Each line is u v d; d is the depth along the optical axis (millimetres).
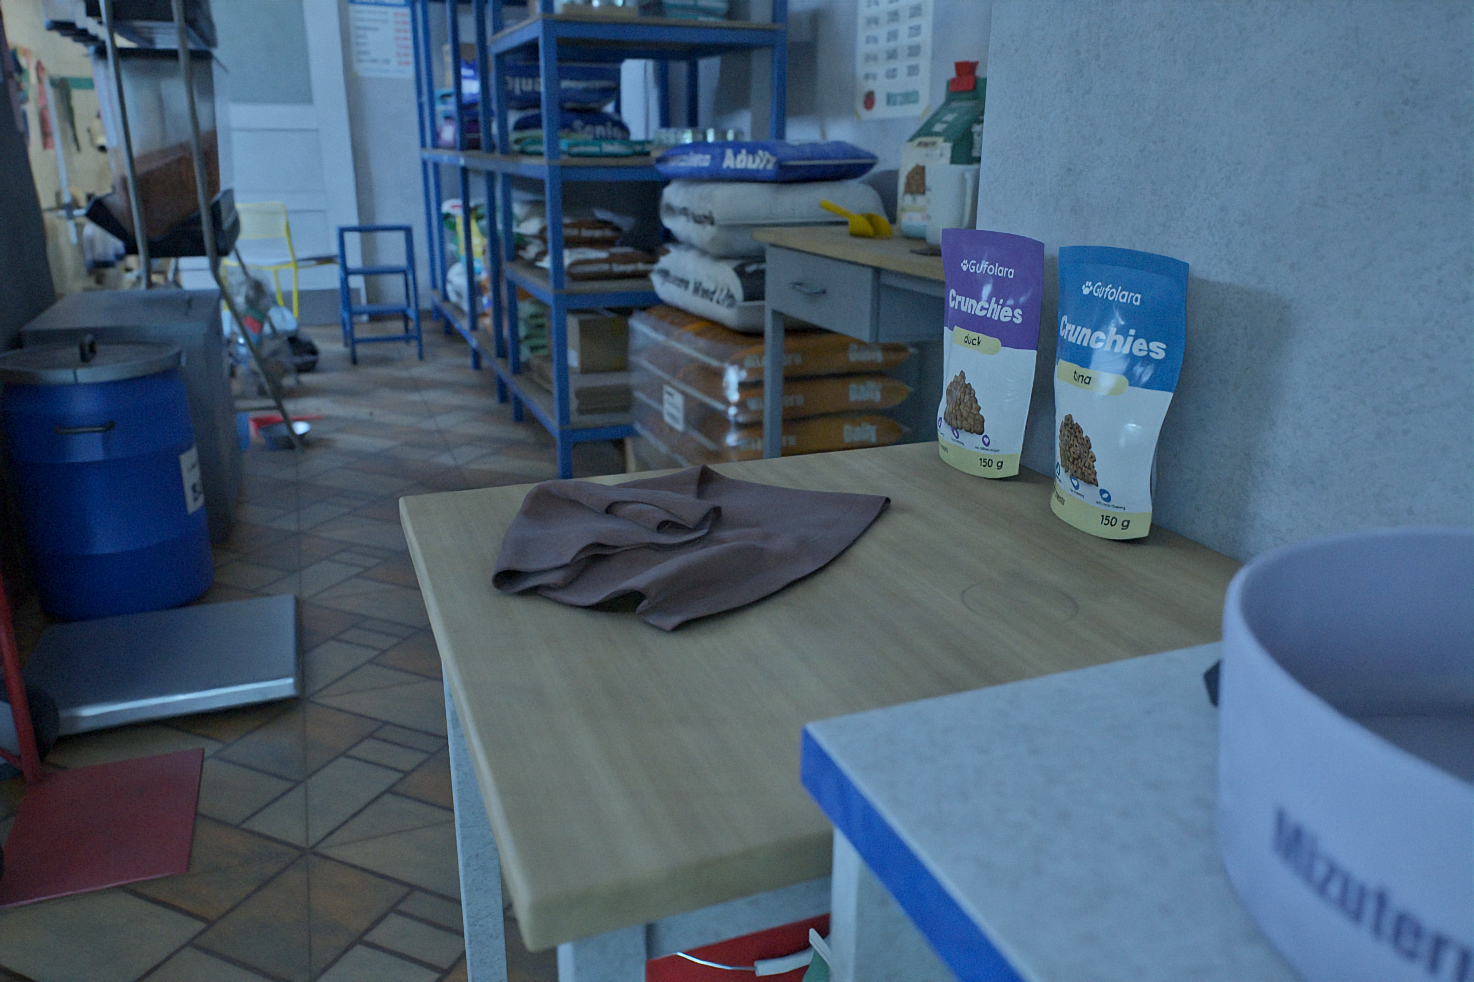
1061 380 746
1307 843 252
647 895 396
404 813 1778
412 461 3717
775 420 2637
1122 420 699
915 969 404
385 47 6123
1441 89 560
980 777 350
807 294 2318
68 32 3356
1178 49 720
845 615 613
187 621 2292
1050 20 836
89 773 1871
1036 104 862
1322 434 648
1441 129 562
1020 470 886
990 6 2586
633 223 4944
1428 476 588
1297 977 267
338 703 2123
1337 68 613
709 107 4364
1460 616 363
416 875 1629
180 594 2508
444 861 1661
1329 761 240
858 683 536
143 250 3447
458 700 529
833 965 407
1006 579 665
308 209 6180
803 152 2733
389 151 6290
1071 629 597
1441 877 220
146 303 3058
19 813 1758
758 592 631
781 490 818
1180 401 751
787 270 2400
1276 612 340
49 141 7448
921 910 313
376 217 6367
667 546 702
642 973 431
